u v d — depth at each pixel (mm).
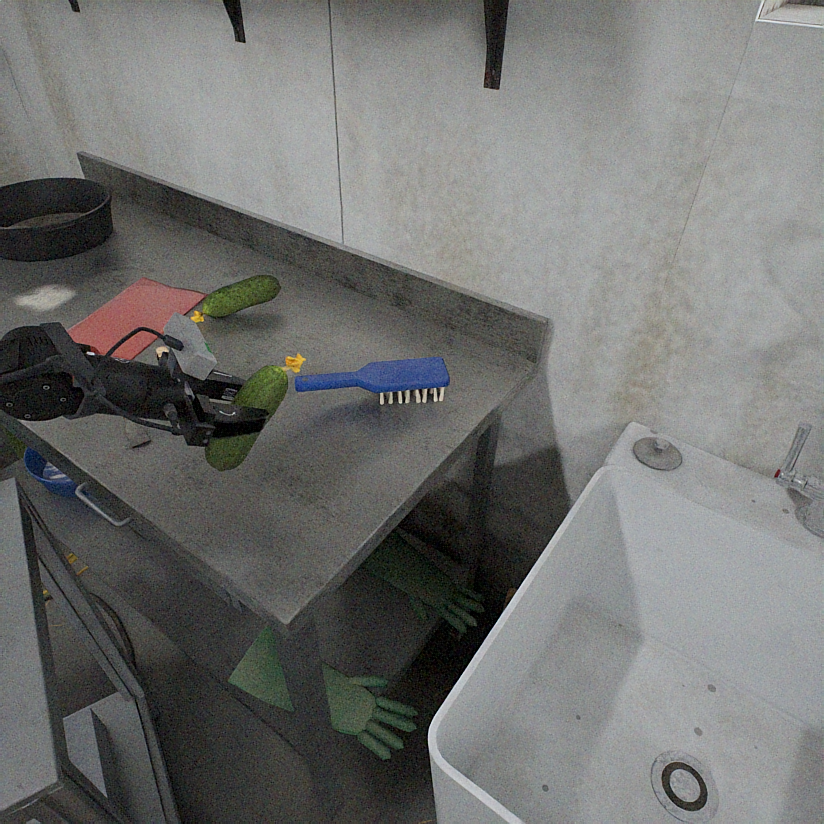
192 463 787
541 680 929
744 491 826
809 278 702
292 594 642
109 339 994
